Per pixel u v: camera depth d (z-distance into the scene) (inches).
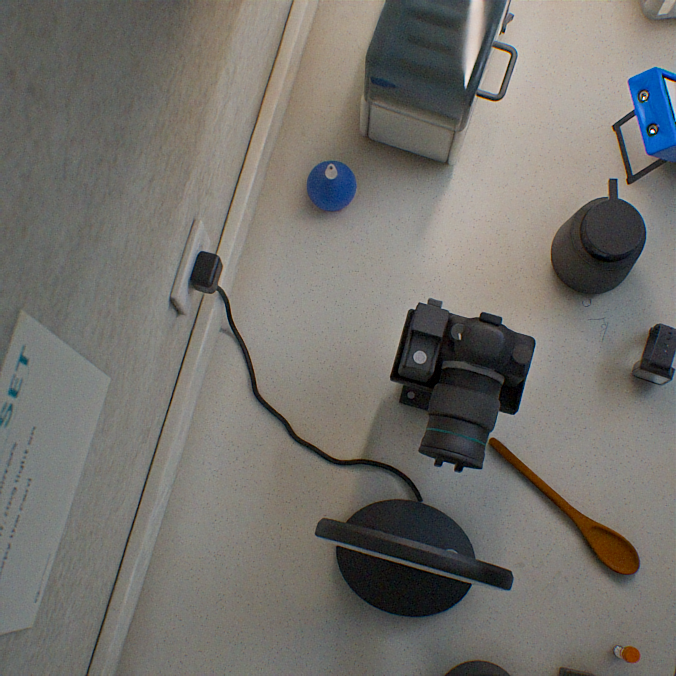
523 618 55.92
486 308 58.36
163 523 56.48
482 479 56.98
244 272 58.53
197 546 56.32
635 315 58.38
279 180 59.33
